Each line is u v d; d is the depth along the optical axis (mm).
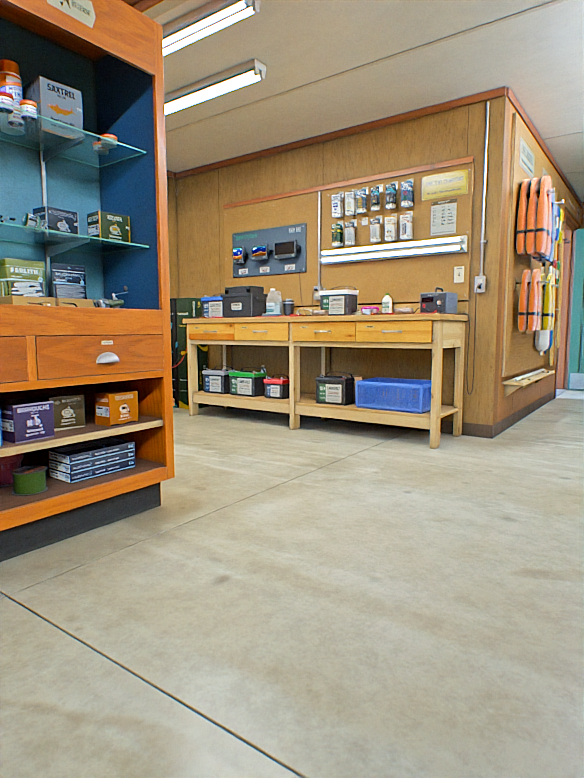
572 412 4946
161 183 2182
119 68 2285
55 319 1838
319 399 4039
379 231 4057
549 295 4092
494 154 3587
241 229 4943
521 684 1162
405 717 1065
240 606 1494
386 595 1553
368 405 3776
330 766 946
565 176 5555
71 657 1263
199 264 5347
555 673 1199
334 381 3951
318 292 4444
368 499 2431
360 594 1559
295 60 3146
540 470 2921
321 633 1360
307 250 4526
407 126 3931
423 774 928
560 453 3318
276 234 4684
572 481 2708
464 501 2399
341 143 4270
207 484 2674
